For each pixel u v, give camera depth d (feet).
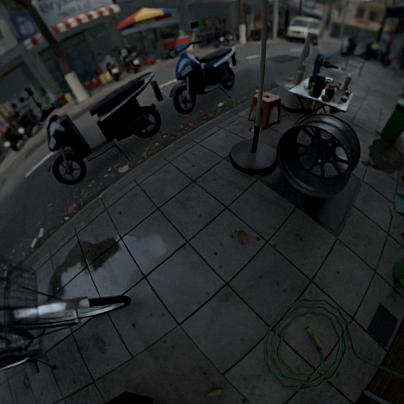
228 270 3.200
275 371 1.955
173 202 4.382
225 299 2.894
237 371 2.100
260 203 3.895
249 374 2.027
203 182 4.576
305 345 2.082
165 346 2.552
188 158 5.234
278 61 12.947
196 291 3.077
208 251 3.499
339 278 2.558
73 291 3.419
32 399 1.715
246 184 4.282
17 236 5.517
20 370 2.171
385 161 3.758
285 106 5.961
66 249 4.167
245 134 5.475
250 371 2.055
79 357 2.477
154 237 3.912
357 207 3.240
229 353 2.317
